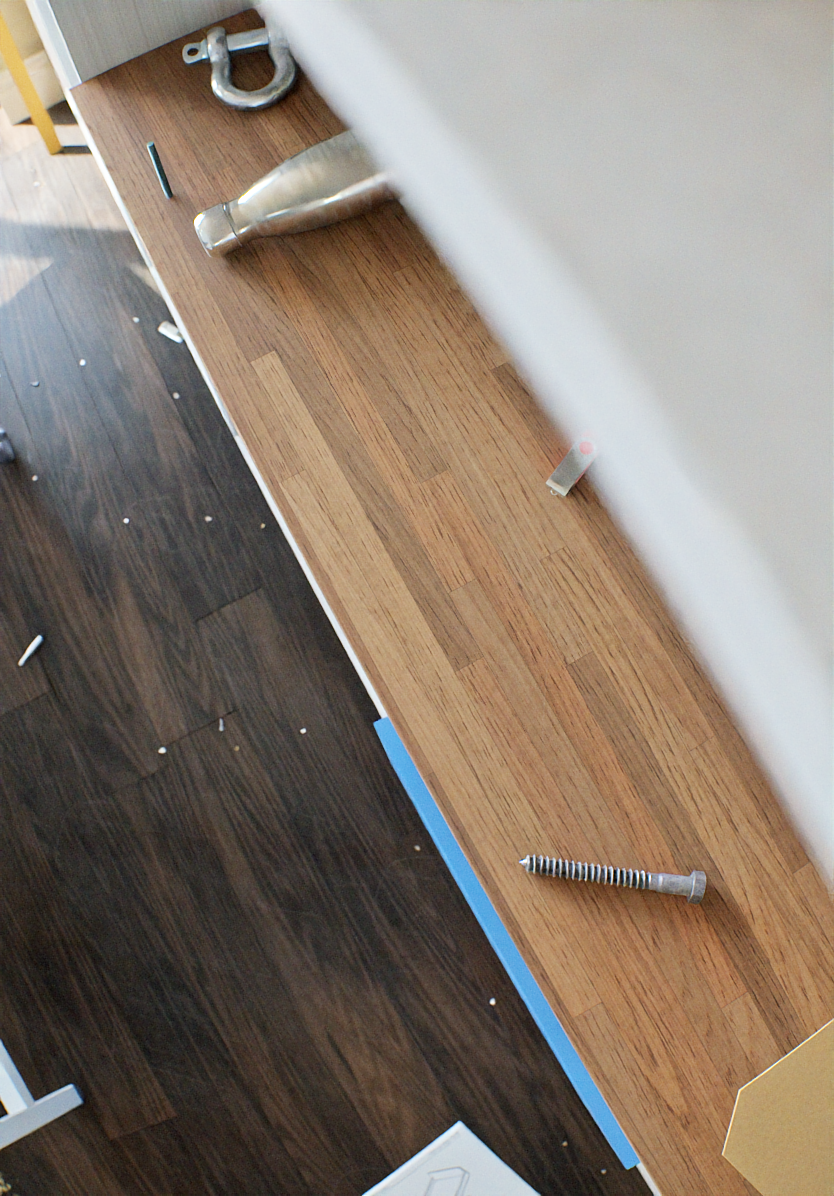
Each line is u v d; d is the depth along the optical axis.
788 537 0.077
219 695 1.594
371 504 0.700
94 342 1.808
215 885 1.500
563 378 0.095
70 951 1.470
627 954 0.599
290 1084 1.396
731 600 0.082
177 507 1.696
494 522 0.693
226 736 1.573
